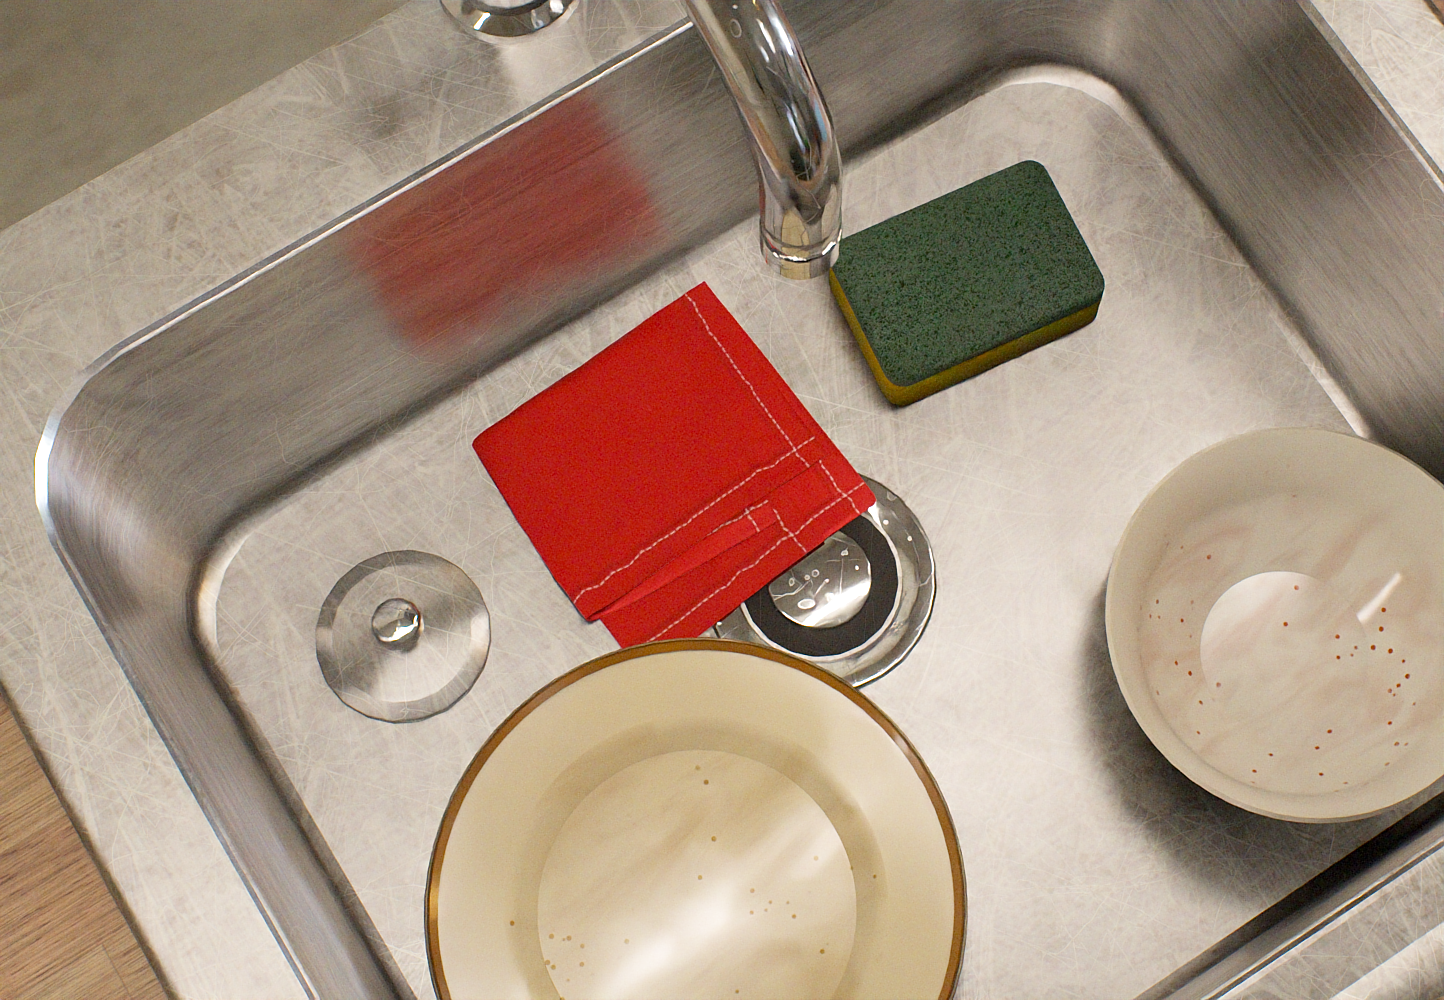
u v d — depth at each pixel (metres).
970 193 1.135
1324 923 0.901
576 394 1.131
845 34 1.082
